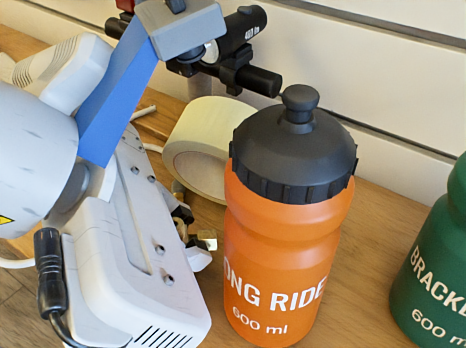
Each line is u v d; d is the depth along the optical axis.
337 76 0.382
